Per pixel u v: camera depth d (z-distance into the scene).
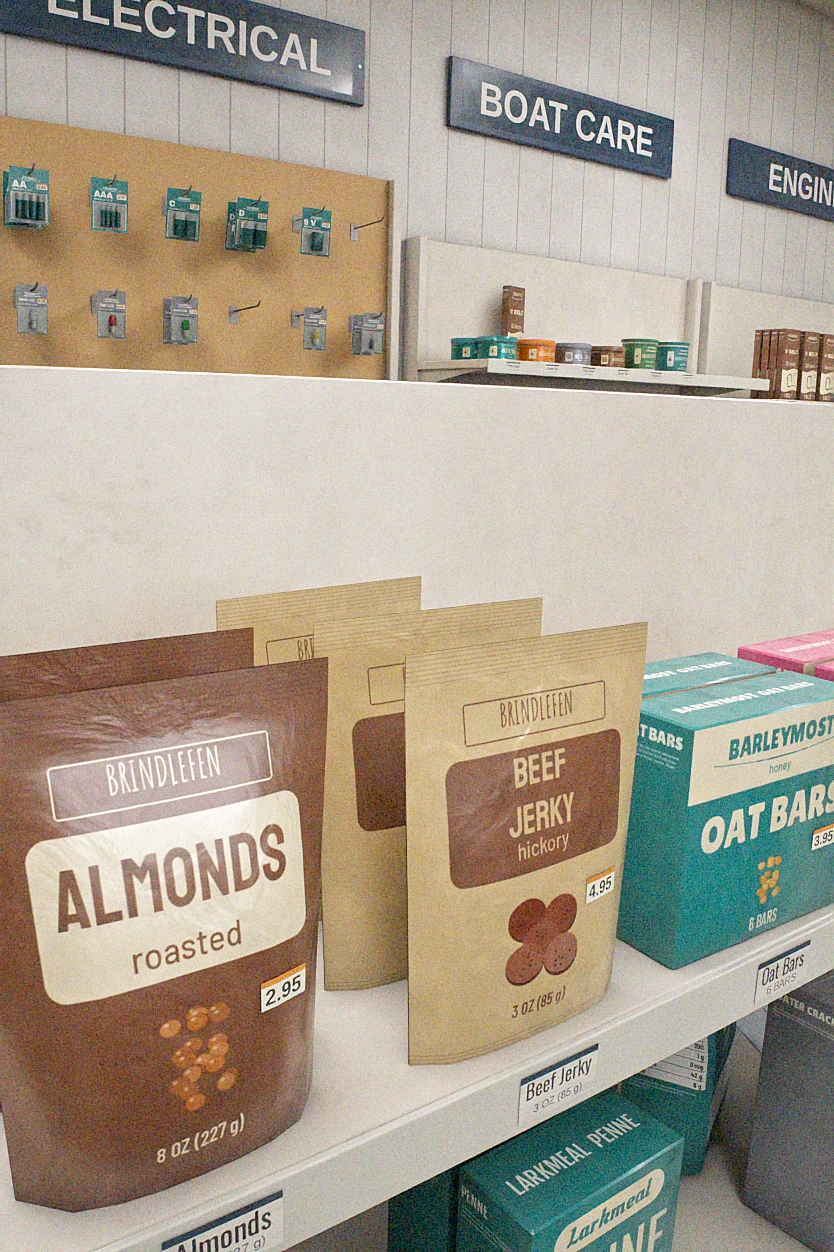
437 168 2.846
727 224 3.594
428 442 0.699
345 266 2.703
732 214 3.600
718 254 3.592
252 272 2.552
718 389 3.440
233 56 2.425
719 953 0.542
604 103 3.136
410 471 0.694
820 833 0.577
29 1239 0.338
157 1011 0.351
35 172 2.112
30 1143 0.347
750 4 3.473
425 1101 0.419
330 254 2.670
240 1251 0.366
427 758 0.415
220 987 0.365
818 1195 0.700
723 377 3.148
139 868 0.349
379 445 0.676
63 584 0.569
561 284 3.157
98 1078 0.341
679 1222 0.736
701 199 3.493
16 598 0.555
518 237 3.056
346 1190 0.392
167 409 0.586
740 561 0.927
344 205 2.668
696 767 0.503
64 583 0.569
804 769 0.557
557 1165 0.536
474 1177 0.526
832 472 0.990
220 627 0.506
